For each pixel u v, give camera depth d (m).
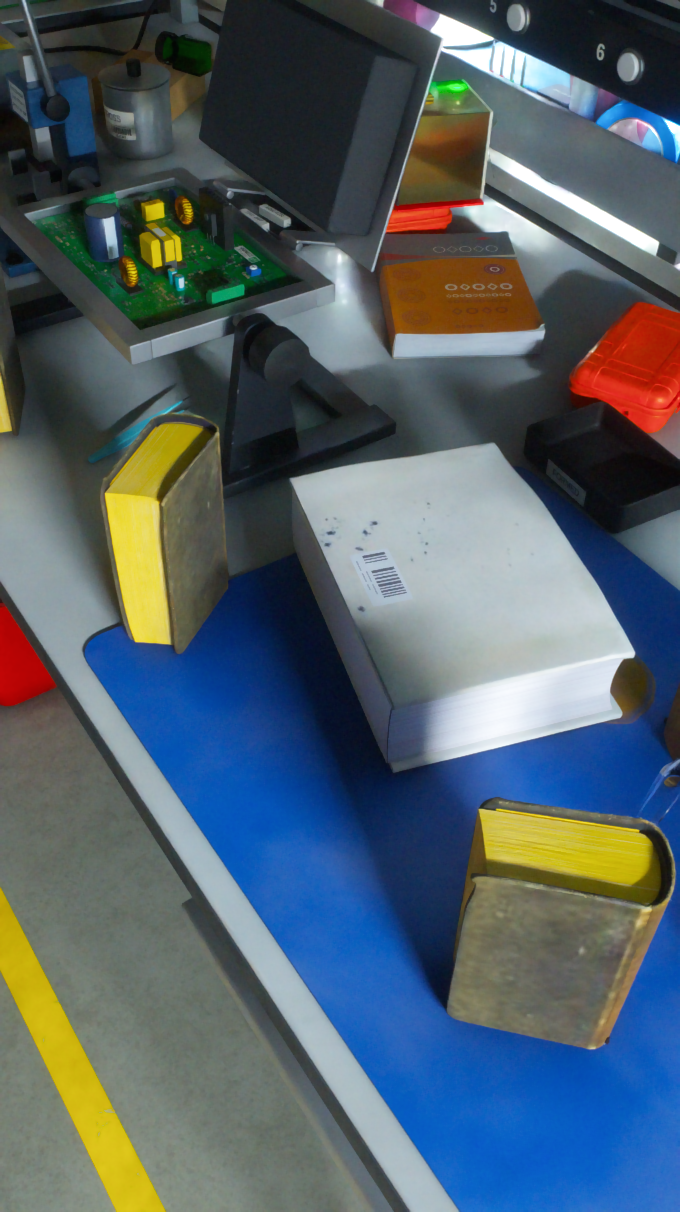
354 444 0.998
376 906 0.680
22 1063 1.514
